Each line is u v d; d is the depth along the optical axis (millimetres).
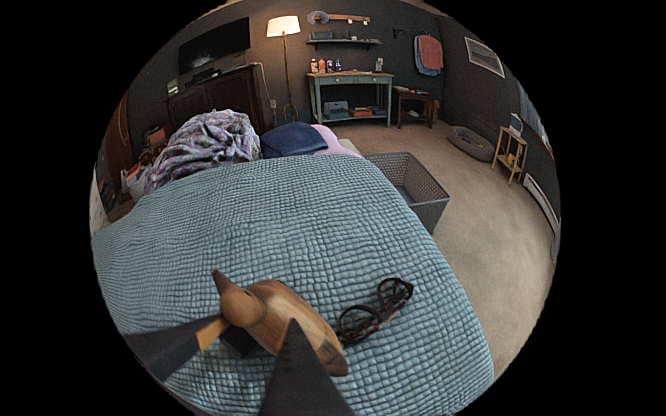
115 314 227
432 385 201
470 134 2287
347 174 605
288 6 1424
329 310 325
